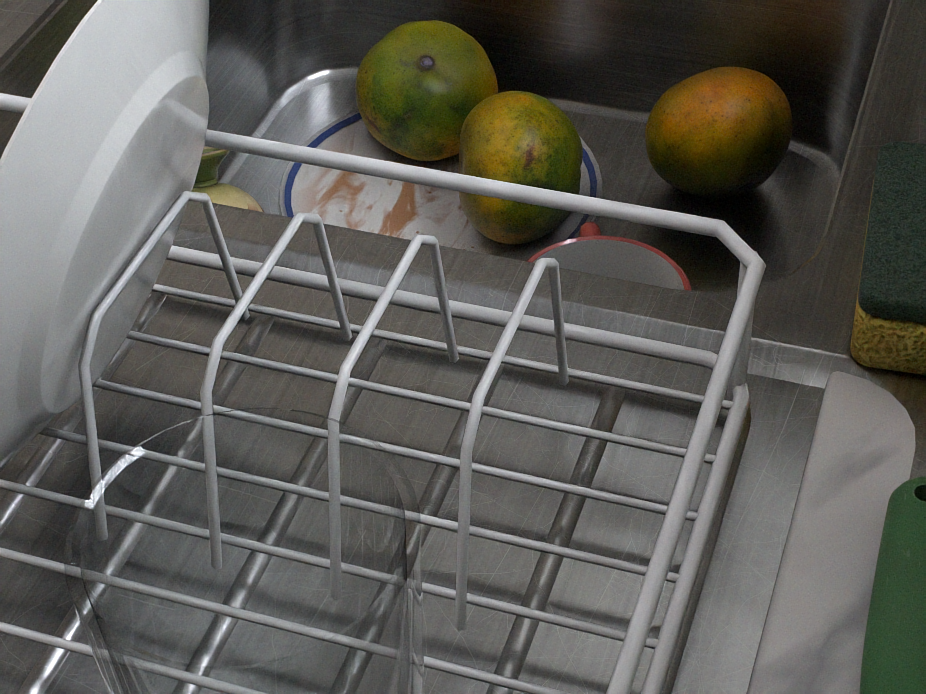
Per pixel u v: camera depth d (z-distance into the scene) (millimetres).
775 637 504
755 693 490
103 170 455
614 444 571
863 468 553
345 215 927
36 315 457
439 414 584
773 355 593
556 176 854
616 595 523
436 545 541
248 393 595
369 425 582
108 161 456
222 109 956
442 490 556
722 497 548
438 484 556
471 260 635
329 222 916
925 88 707
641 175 953
